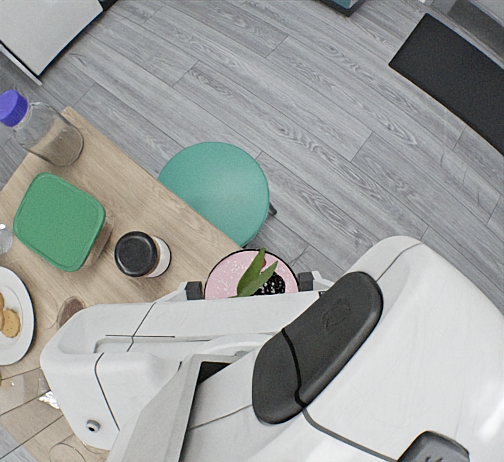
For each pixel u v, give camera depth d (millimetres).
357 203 1275
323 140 1319
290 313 153
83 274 508
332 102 1348
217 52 1399
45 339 490
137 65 1397
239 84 1367
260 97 1355
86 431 115
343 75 1370
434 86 1355
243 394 59
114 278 507
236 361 70
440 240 1246
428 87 1354
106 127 1347
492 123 1325
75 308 499
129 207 525
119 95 1372
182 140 1328
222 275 227
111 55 1413
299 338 62
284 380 54
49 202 467
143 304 173
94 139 547
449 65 1377
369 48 1396
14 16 1010
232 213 816
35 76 1412
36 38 1187
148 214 523
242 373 65
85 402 110
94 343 136
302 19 1427
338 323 54
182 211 523
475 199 1271
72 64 1413
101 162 539
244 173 832
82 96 1378
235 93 1360
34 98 1388
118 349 135
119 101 1367
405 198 1276
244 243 806
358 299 54
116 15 1459
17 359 467
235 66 1384
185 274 507
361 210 1270
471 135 1320
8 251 516
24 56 1197
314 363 52
